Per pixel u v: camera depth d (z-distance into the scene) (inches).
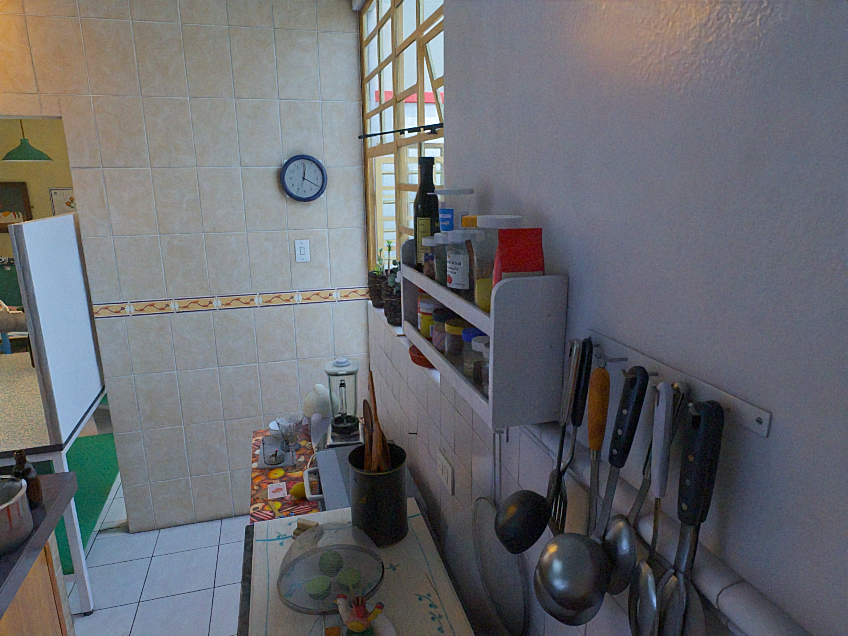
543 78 30.10
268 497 69.57
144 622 92.82
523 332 29.14
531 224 32.79
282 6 100.75
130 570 105.17
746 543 19.16
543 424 31.65
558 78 28.62
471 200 41.94
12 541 58.88
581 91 26.70
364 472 40.83
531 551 35.68
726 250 19.01
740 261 18.48
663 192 21.78
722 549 20.25
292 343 115.92
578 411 26.89
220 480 118.66
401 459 44.28
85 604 93.75
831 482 16.00
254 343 113.74
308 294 114.42
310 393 84.60
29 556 60.00
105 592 99.65
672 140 21.08
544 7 29.42
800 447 16.87
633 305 24.13
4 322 111.48
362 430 77.04
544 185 30.91
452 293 35.24
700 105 19.62
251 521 64.88
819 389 16.14
